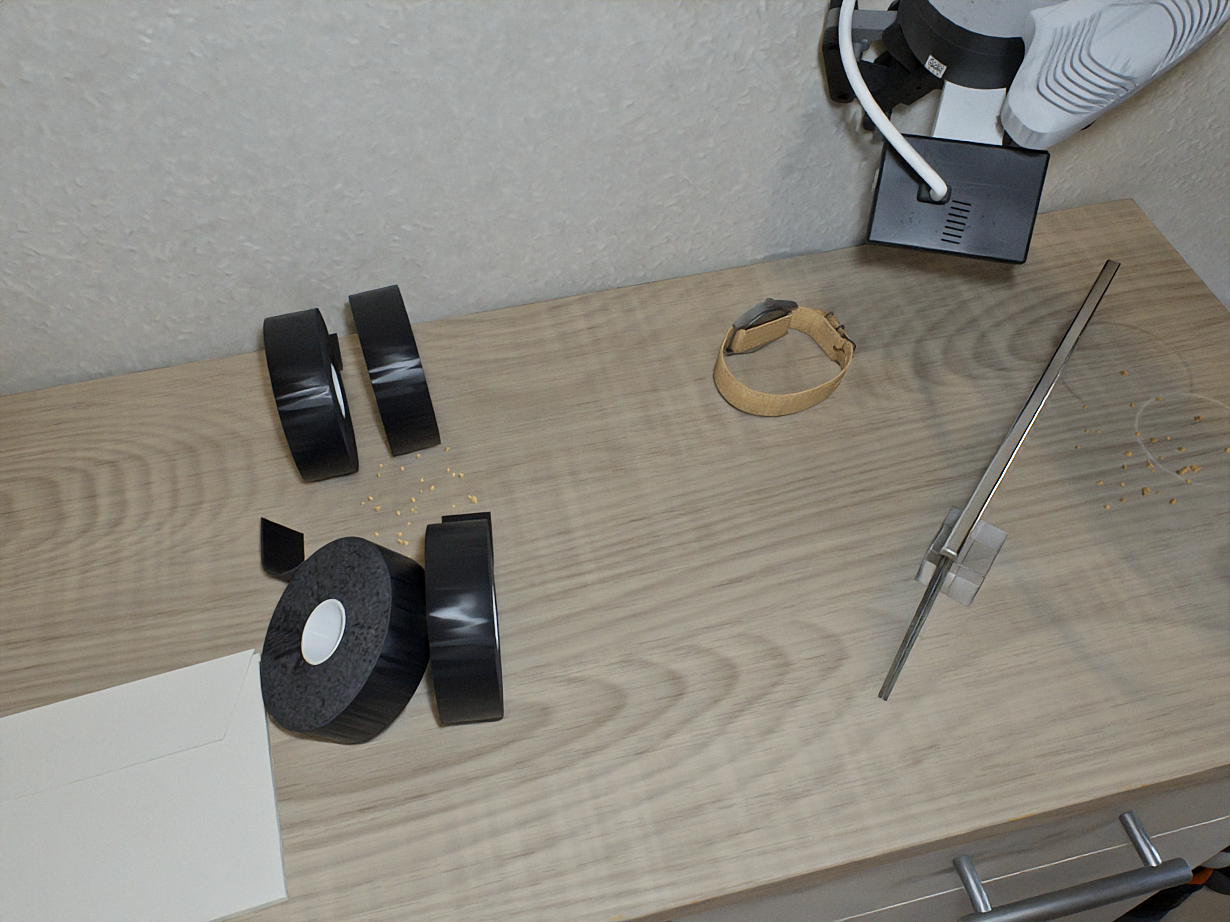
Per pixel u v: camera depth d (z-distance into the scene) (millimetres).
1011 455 370
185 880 409
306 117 498
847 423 554
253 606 490
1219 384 567
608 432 552
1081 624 479
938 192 386
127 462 543
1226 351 582
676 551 506
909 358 582
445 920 403
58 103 464
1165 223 712
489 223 574
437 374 579
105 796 430
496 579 497
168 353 593
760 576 496
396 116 509
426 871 415
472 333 598
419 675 418
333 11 461
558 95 521
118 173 498
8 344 562
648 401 565
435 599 396
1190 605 484
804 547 506
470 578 401
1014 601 486
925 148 424
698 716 453
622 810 429
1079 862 603
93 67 455
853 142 590
